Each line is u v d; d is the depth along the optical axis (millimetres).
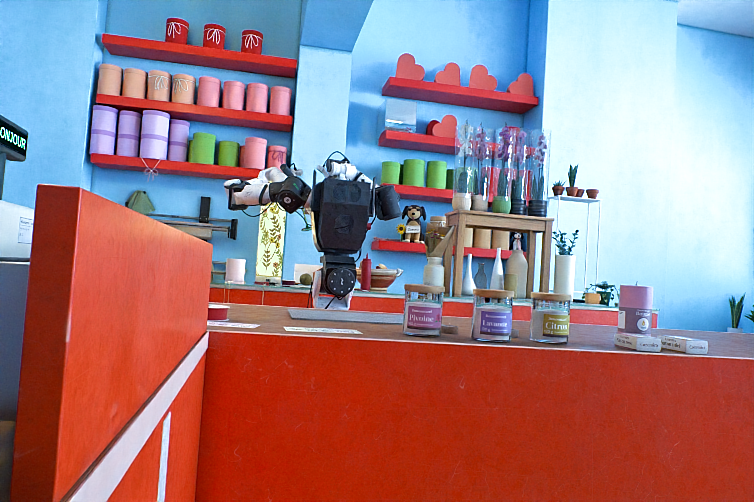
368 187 2393
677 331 1755
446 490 1016
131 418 413
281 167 2725
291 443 985
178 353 639
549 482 1040
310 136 4566
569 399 1050
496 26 5186
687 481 1073
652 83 5066
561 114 4876
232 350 978
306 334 1019
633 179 5000
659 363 1074
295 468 984
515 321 1728
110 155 4249
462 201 3509
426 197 4788
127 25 4543
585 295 3507
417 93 4827
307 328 1119
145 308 434
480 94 4805
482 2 5165
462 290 3493
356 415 1000
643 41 5059
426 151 5013
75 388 277
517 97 4873
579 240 4878
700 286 5549
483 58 5152
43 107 4173
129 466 407
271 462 980
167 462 599
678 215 5519
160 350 517
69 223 262
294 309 1612
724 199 5632
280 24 4790
